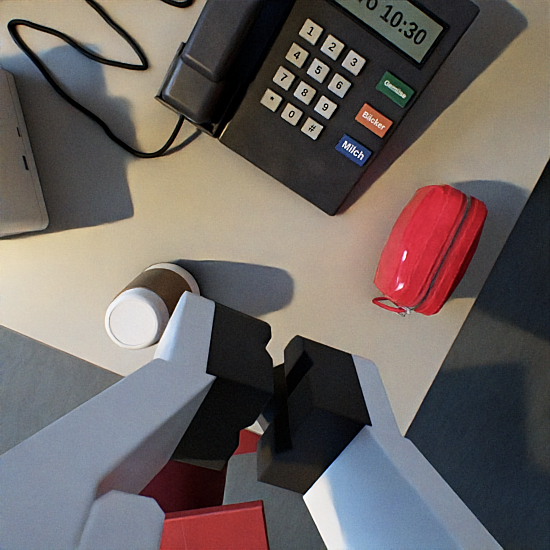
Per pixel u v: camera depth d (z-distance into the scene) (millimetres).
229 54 336
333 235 421
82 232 410
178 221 412
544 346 1234
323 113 370
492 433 1263
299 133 383
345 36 351
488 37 402
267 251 420
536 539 1316
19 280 413
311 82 367
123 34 384
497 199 423
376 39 350
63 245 411
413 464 55
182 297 63
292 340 71
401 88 357
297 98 372
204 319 59
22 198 366
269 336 64
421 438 1255
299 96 368
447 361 1227
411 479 52
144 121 399
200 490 652
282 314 429
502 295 1208
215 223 414
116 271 416
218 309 63
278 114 379
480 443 1266
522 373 1242
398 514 52
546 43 405
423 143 412
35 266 412
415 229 353
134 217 410
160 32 389
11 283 413
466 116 411
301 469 62
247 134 388
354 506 58
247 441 1220
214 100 356
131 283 344
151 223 412
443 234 343
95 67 391
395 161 414
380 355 439
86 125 397
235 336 60
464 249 345
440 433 1256
